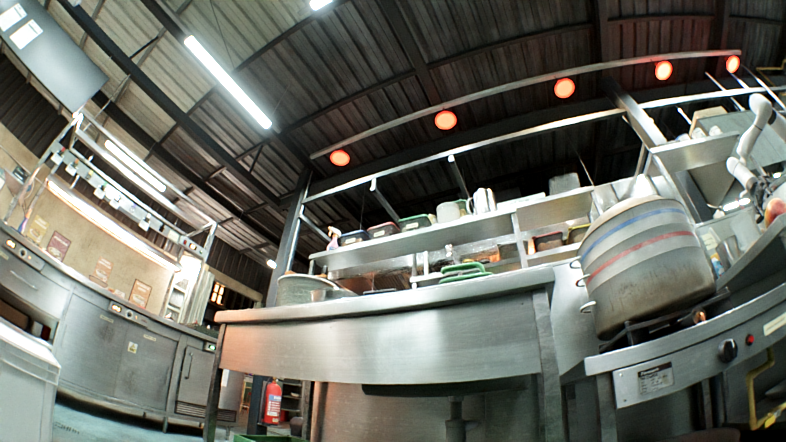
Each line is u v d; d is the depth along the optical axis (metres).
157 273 4.278
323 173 4.179
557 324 1.138
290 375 0.828
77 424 0.730
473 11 2.195
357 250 1.663
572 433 0.815
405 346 0.723
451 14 2.238
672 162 1.050
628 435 0.728
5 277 0.640
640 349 0.426
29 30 0.655
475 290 0.683
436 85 2.930
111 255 3.468
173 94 2.860
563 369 1.025
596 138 3.160
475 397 1.142
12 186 0.779
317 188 3.955
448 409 1.164
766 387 0.381
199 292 4.780
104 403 1.415
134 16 1.820
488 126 2.969
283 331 0.935
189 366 1.804
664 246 0.580
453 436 0.785
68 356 0.962
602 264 0.748
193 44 1.701
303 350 0.858
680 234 0.569
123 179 3.881
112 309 1.335
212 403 0.906
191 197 4.706
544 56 2.481
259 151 3.517
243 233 5.673
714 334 0.334
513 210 1.309
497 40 2.400
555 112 2.693
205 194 4.209
